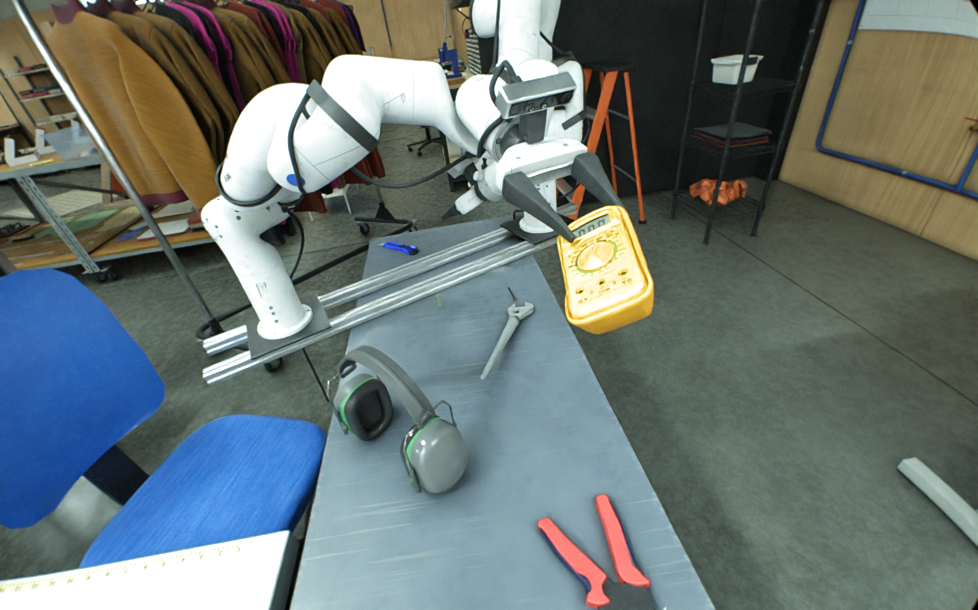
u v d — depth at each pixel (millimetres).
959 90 1967
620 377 1711
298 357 2108
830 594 1028
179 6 1540
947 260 2066
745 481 1286
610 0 2509
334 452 685
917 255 2133
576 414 684
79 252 3030
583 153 489
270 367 1992
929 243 2206
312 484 972
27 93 6817
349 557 542
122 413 1010
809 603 1019
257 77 1702
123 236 3318
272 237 2043
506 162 473
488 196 897
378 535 561
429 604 485
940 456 1270
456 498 590
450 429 568
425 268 1148
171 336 2437
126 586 530
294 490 941
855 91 2476
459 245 1194
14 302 847
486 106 529
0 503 779
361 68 540
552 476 599
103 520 1475
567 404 704
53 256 3145
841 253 2236
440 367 823
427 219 3403
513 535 537
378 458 664
